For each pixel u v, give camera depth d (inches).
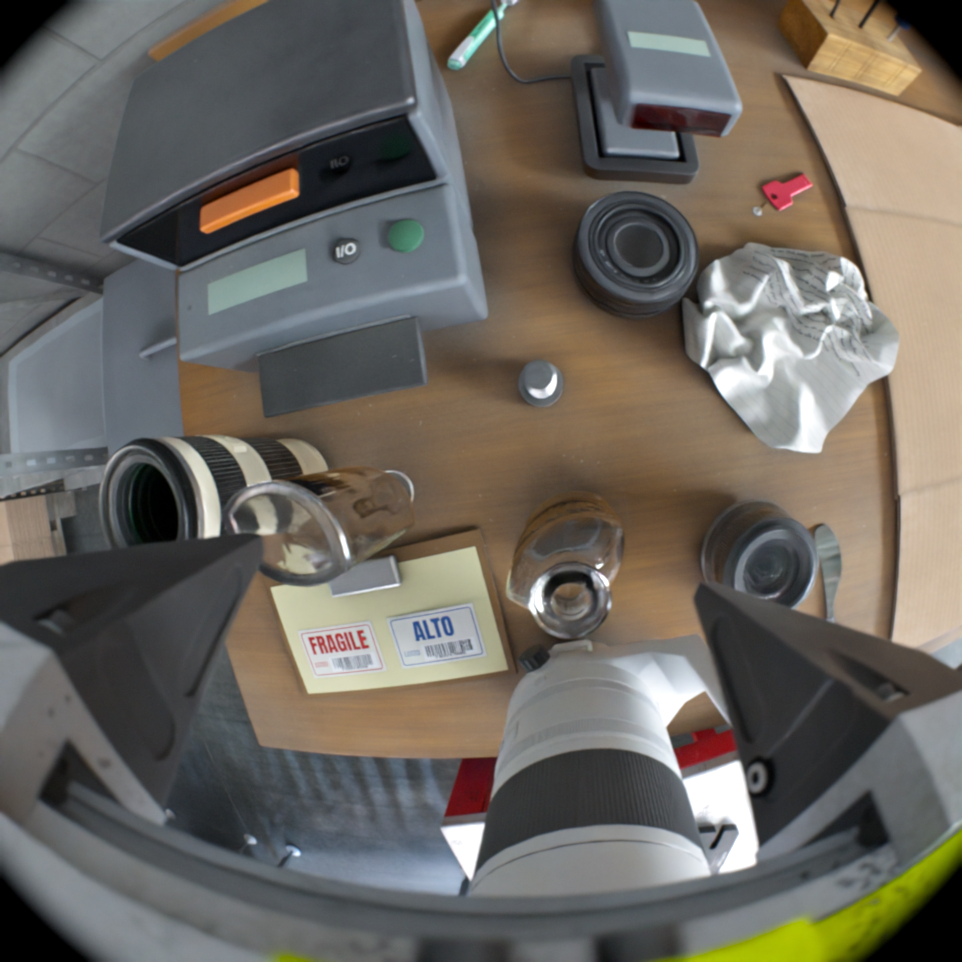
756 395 12.64
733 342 11.92
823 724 2.10
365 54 6.71
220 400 15.32
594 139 11.96
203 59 7.23
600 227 11.55
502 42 12.85
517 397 13.86
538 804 6.54
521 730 9.43
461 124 13.39
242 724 56.93
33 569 2.09
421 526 14.57
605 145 11.88
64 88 10.51
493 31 12.84
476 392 14.02
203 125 7.31
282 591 15.27
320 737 15.82
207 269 10.85
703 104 7.03
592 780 6.73
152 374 27.71
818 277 10.97
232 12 10.74
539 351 13.67
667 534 13.51
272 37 6.94
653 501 13.51
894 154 10.43
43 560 2.26
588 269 11.57
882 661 2.23
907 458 11.70
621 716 8.77
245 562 3.60
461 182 11.87
